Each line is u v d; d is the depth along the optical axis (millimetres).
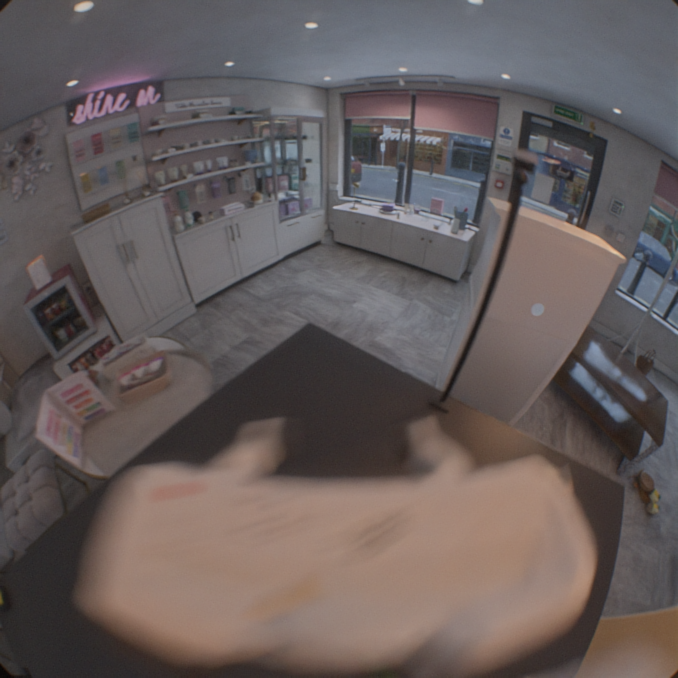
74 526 321
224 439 611
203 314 2292
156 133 1424
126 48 475
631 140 902
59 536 276
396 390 747
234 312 2310
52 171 858
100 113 915
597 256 595
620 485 405
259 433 129
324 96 2588
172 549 62
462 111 1974
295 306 2376
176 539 64
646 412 857
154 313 2088
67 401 675
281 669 204
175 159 1714
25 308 831
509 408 1189
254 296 2513
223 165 2003
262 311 2318
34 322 916
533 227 667
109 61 502
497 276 430
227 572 59
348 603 53
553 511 67
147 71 876
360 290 2595
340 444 618
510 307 879
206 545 65
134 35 400
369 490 92
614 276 1761
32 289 994
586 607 189
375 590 57
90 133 950
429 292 2601
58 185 965
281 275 2839
